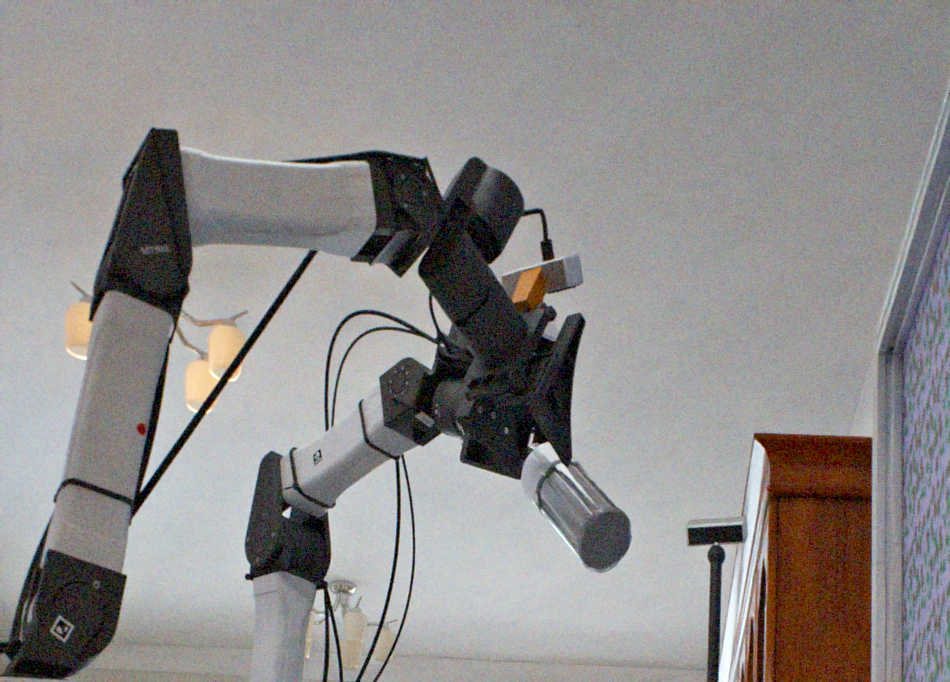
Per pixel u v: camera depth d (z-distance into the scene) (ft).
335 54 10.852
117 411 3.914
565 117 11.349
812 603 10.712
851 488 10.833
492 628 23.274
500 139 11.659
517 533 19.443
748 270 13.174
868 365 14.626
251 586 22.176
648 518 18.662
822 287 13.352
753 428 16.096
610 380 15.289
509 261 13.304
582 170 11.964
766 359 14.654
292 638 5.895
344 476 5.877
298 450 5.984
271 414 16.594
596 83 10.955
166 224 3.990
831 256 12.876
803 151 11.539
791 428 16.034
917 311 6.983
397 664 25.167
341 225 4.330
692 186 12.064
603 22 10.345
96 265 13.857
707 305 13.777
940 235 6.411
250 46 10.834
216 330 13.468
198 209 4.091
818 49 10.452
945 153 5.883
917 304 6.946
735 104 11.070
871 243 12.649
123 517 3.871
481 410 4.837
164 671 25.533
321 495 5.961
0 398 16.688
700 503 18.107
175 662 25.532
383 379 5.690
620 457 17.025
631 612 22.096
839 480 10.853
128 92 11.429
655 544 19.472
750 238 12.704
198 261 13.667
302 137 11.809
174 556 21.176
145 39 10.841
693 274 13.297
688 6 10.141
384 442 5.730
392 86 11.147
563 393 4.746
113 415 3.907
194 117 11.664
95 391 3.894
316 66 10.992
